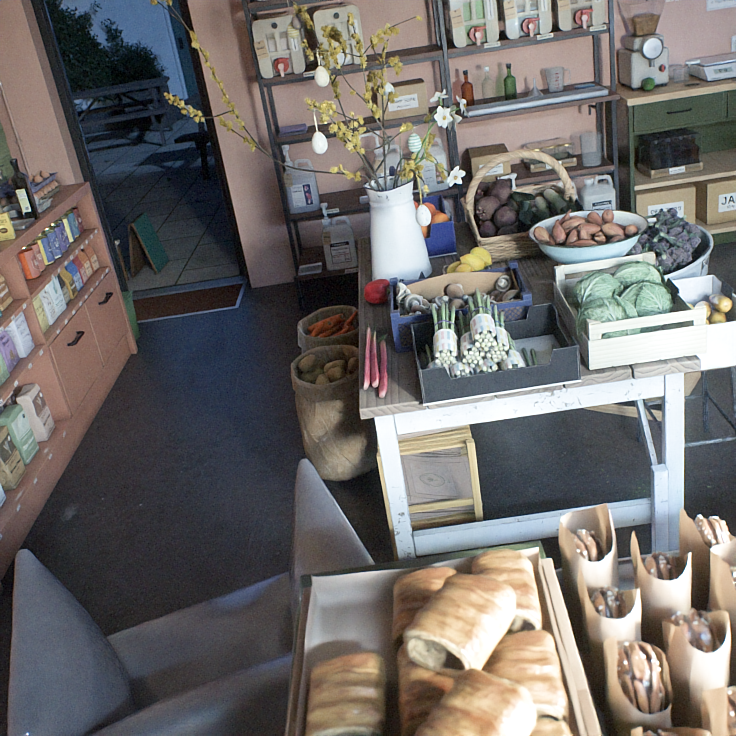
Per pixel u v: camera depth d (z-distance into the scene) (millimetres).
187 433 3866
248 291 5503
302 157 5214
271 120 5116
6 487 3312
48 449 3579
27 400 3569
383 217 2905
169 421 4001
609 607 981
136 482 3542
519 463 3250
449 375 2133
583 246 2560
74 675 1559
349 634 963
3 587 3022
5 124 4950
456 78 5053
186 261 6307
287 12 4870
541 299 2675
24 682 1510
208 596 2812
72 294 4167
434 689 799
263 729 1432
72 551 3160
